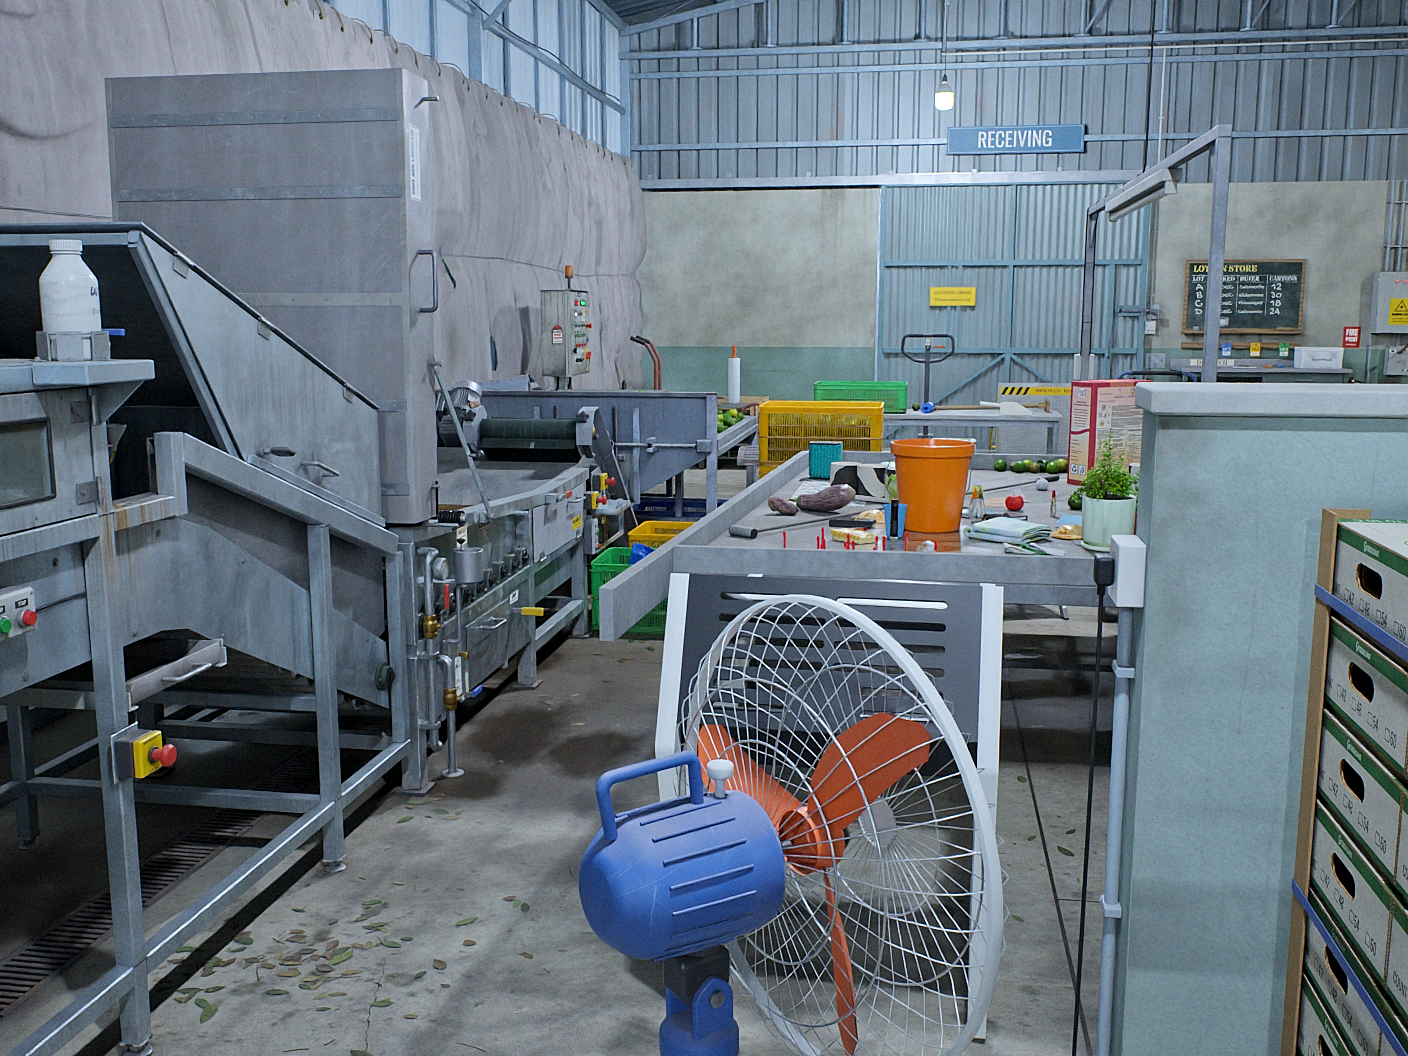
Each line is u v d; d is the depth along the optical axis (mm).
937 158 12895
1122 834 1858
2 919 3043
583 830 3563
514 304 9240
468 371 8308
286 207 3615
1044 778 3958
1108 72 12513
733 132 13185
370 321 3619
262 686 3378
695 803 1134
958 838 3507
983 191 12693
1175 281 12565
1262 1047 1777
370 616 3628
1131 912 1778
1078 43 12341
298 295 3643
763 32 12959
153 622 2543
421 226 3668
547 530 5041
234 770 4033
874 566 3397
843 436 6470
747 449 7715
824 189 13103
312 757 4155
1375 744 1401
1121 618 1791
